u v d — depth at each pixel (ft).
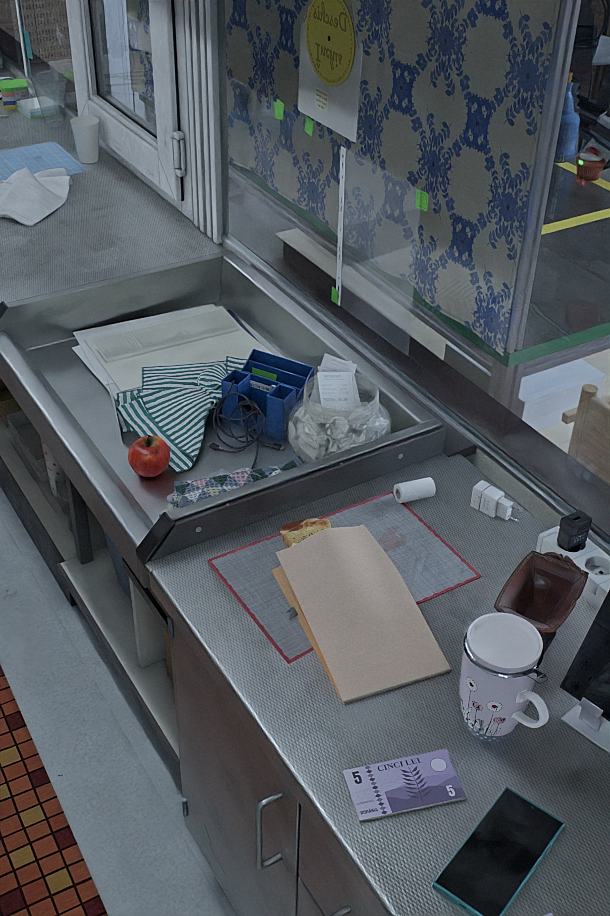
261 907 5.205
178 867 6.450
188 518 4.875
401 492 5.190
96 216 8.087
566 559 4.505
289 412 5.877
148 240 7.762
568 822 3.803
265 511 5.111
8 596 8.311
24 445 8.739
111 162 8.988
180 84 7.480
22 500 8.686
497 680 3.785
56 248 7.623
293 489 5.133
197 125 7.394
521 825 3.754
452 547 5.000
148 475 5.577
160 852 6.530
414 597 4.713
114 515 5.102
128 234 7.838
